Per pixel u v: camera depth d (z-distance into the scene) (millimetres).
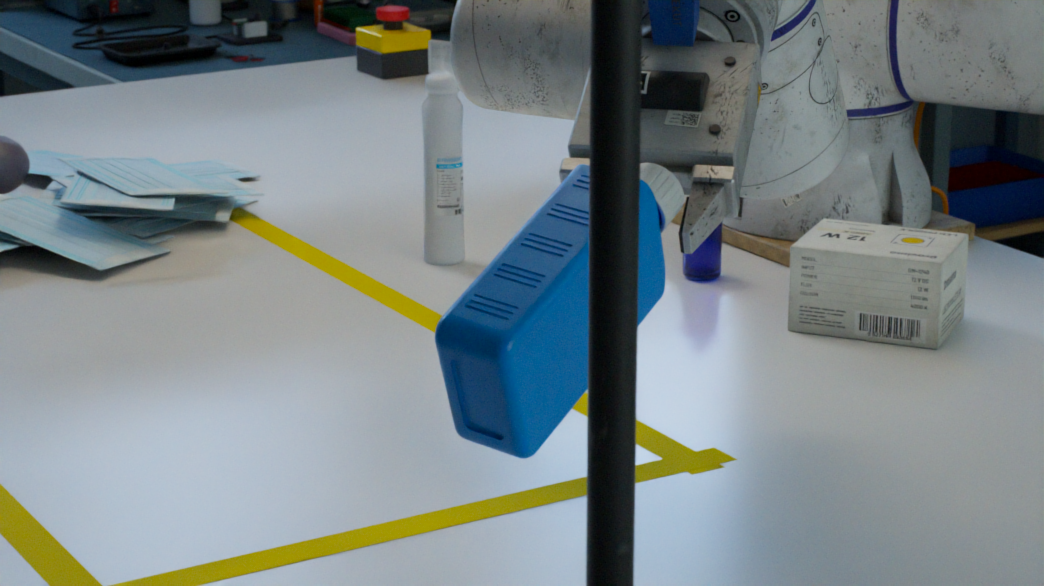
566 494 1443
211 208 2091
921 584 1310
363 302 1843
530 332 1052
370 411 1593
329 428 1560
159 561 1343
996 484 1460
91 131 2445
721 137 1186
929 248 1740
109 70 3205
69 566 1335
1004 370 1678
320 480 1467
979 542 1369
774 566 1335
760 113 1390
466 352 1051
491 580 1317
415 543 1369
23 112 2538
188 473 1479
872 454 1512
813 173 1433
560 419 1100
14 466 1491
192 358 1706
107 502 1431
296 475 1476
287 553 1353
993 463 1496
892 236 1773
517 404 1060
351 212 2117
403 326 1782
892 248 1740
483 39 1462
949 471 1482
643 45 1244
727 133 1188
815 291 1750
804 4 1355
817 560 1344
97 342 1743
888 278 1723
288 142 2394
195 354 1715
